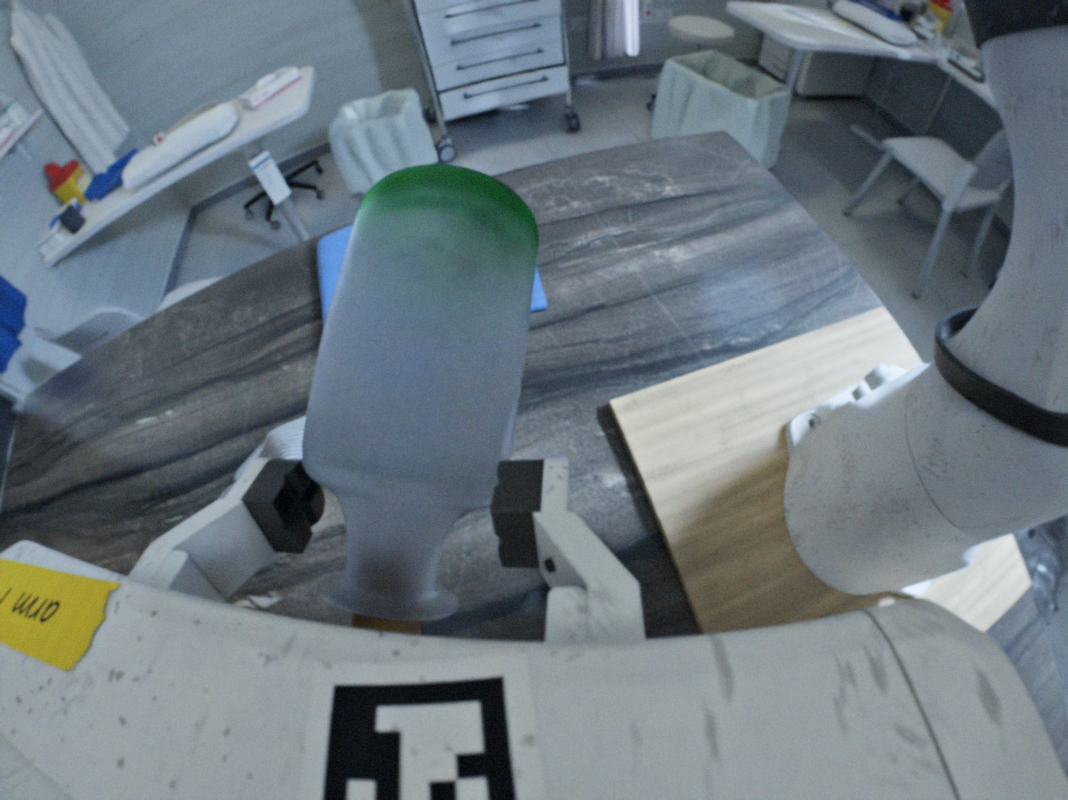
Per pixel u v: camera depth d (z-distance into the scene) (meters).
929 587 0.266
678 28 1.687
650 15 1.996
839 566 0.265
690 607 0.298
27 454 0.430
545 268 0.456
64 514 0.378
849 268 0.427
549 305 0.434
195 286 1.236
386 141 1.601
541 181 0.525
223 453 0.395
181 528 0.077
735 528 0.314
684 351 0.397
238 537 0.086
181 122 1.210
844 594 0.278
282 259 0.515
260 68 1.700
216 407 0.422
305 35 1.651
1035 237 0.092
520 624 0.308
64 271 1.153
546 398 0.389
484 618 0.312
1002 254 1.551
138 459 0.403
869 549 0.234
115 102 1.429
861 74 2.018
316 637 0.051
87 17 0.992
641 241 0.463
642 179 0.512
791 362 0.371
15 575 0.051
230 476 0.383
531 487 0.086
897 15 1.374
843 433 0.259
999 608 0.242
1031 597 0.244
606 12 1.865
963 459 0.148
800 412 0.349
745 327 0.403
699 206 0.483
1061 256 0.080
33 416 0.463
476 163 2.034
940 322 0.176
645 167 0.523
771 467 0.331
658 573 0.315
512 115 2.232
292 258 0.513
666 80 1.510
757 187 0.495
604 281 0.441
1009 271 0.115
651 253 0.454
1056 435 0.097
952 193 1.101
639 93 2.264
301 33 1.634
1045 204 0.082
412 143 1.624
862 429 0.241
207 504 0.371
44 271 1.044
